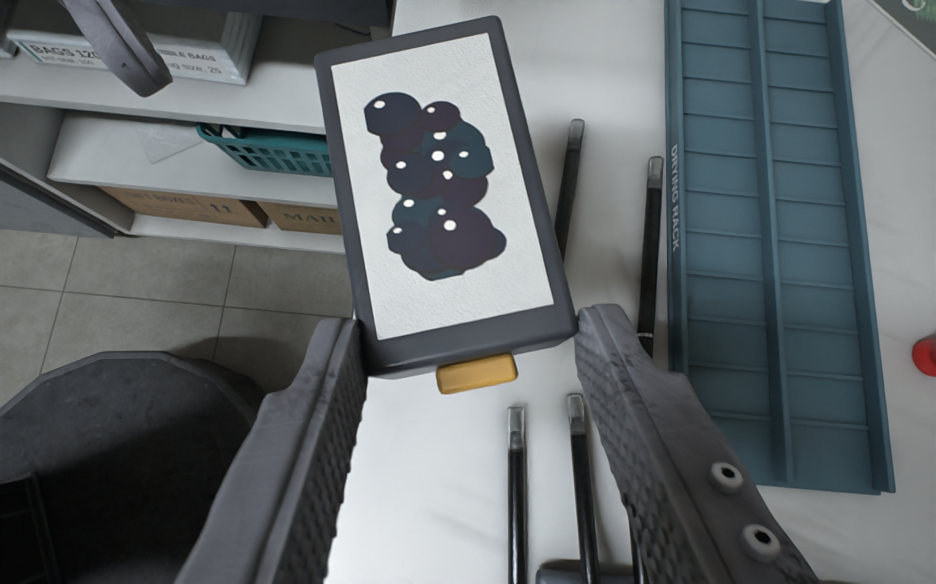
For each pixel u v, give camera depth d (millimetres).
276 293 1219
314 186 902
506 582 275
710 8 362
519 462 281
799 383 304
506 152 142
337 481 106
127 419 899
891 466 283
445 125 144
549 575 263
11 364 1155
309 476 89
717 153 335
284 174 905
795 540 287
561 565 278
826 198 333
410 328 134
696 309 312
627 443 99
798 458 293
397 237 139
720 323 310
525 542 280
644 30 363
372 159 144
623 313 128
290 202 903
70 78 644
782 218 328
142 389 912
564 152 337
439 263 136
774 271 308
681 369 292
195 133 915
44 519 850
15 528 801
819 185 335
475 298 134
